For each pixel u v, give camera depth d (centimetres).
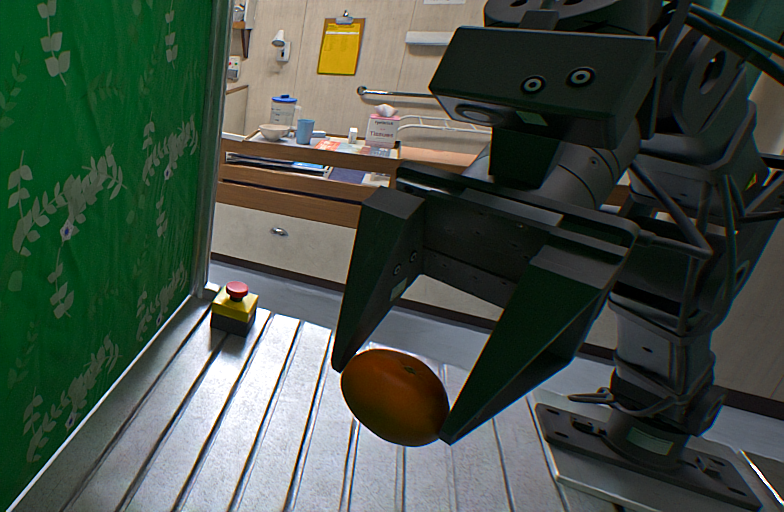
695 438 63.6
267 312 92.6
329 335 85.9
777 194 36.1
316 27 303.6
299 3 304.5
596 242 20.7
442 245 27.5
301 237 254.6
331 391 72.6
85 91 51.8
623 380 57.4
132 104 61.6
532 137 23.1
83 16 48.9
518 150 23.9
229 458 60.9
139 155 66.2
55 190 50.4
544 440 63.2
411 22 278.1
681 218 24.9
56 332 56.0
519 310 21.3
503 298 26.5
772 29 153.3
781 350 171.3
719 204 36.3
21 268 47.9
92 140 54.9
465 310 225.2
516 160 24.3
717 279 38.4
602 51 18.3
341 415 68.1
